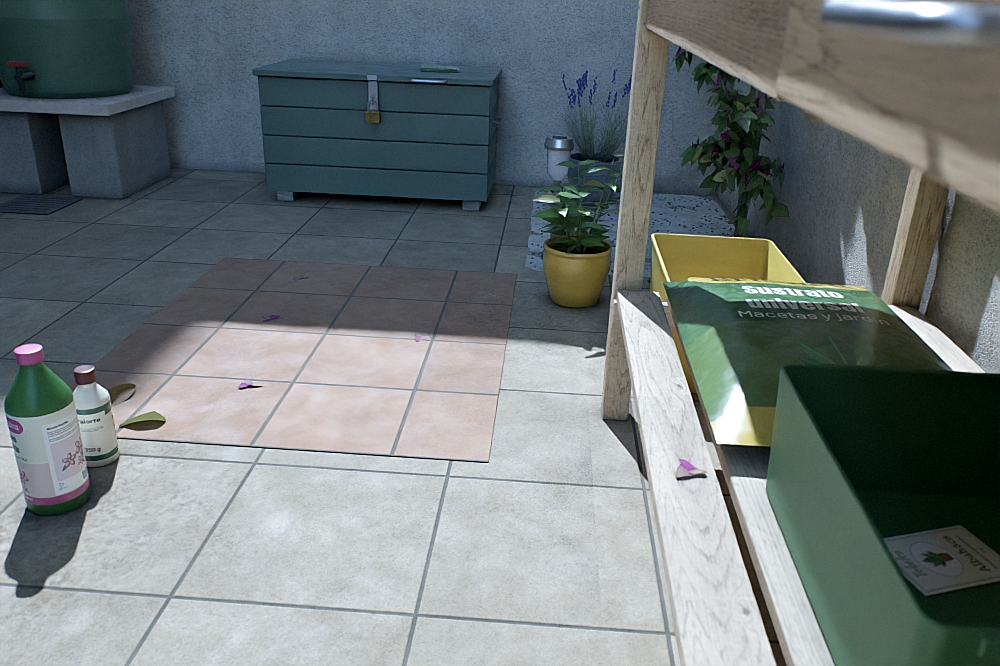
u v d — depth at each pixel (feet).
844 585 2.128
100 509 4.152
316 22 10.361
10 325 6.195
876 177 5.642
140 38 10.574
